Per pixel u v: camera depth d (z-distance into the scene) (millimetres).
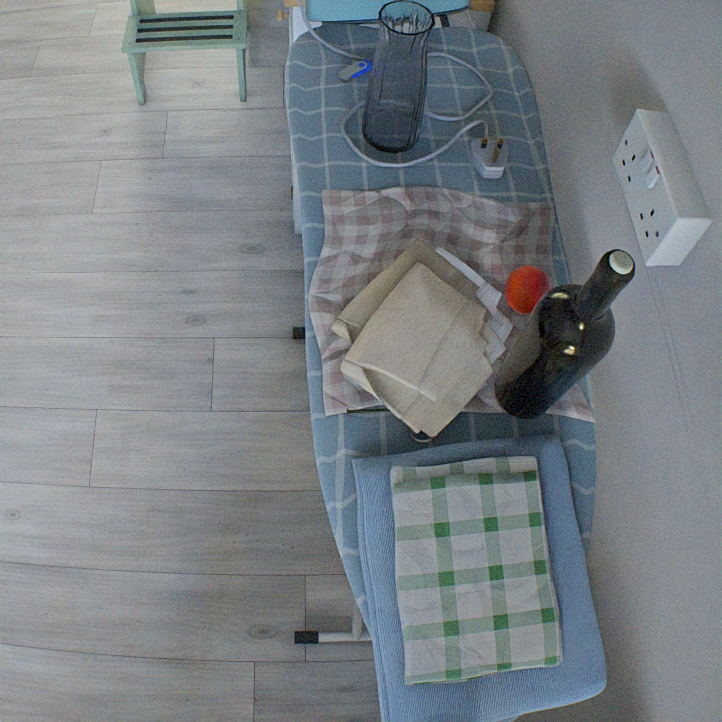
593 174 902
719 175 593
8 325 1818
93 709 1337
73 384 1730
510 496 691
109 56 2324
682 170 642
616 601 779
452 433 758
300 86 1027
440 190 922
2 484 1602
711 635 554
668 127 671
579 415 759
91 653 1404
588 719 802
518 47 1185
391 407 755
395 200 914
